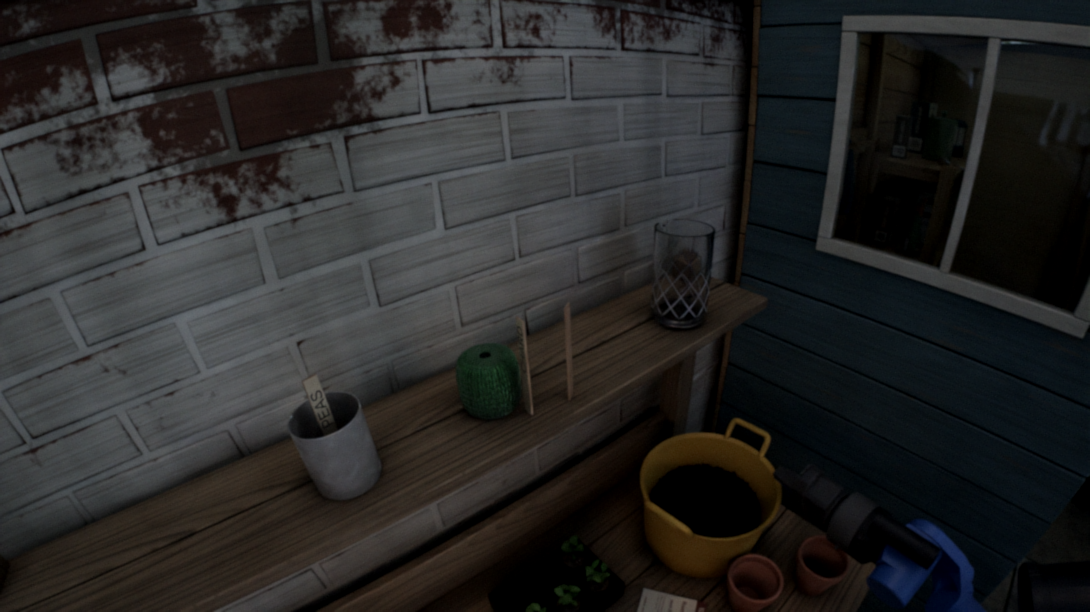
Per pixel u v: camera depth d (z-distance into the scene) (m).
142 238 0.372
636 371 0.596
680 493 0.835
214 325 0.447
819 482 0.624
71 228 0.322
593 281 0.794
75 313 0.347
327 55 0.418
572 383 0.550
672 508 0.818
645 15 0.639
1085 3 0.337
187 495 0.429
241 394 0.492
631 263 0.838
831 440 0.941
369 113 0.469
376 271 0.547
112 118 0.315
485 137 0.568
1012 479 0.614
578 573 0.748
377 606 0.671
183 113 0.355
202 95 0.359
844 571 0.640
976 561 0.696
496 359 0.510
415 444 0.498
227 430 0.494
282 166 0.435
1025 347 0.556
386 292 0.566
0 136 0.257
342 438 0.398
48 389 0.346
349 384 0.579
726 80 0.815
